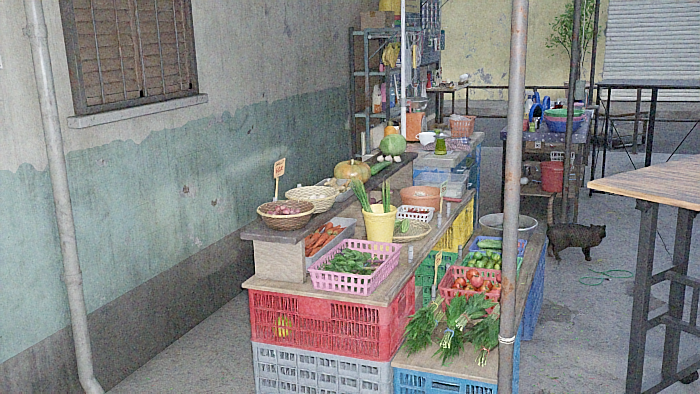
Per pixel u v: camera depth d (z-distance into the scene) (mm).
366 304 2478
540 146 7778
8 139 2497
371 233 2895
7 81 2477
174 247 3508
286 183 4702
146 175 3252
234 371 3249
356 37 5746
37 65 2514
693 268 4418
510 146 1992
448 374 2402
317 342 2610
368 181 3358
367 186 3256
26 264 2614
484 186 6720
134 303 3238
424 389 2468
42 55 2509
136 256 3225
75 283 2741
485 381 2355
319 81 5121
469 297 2892
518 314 2810
